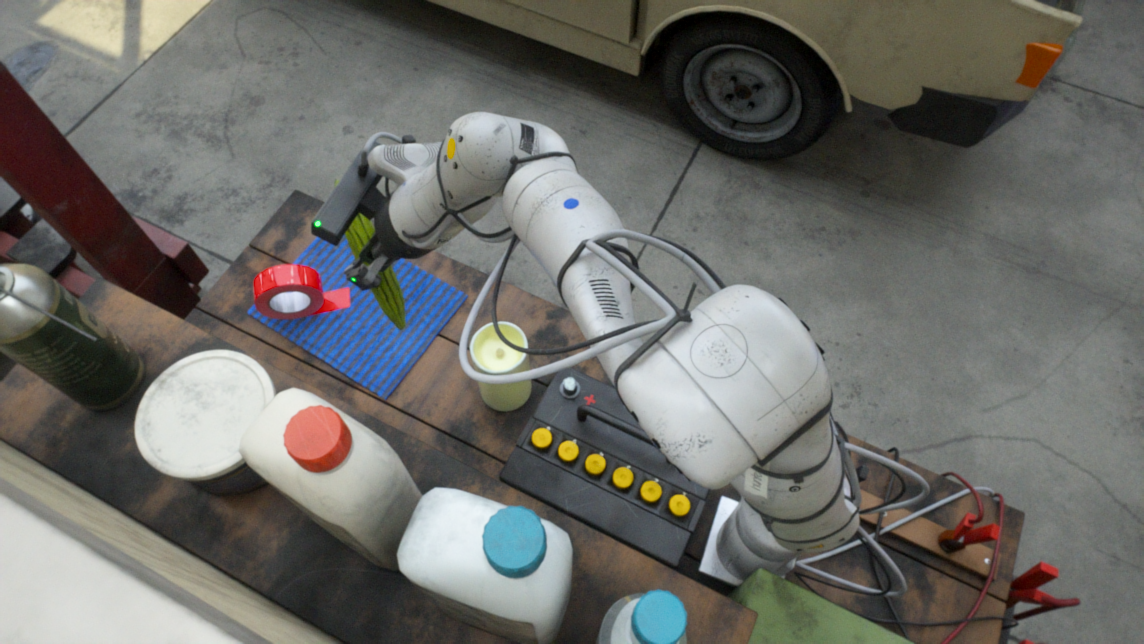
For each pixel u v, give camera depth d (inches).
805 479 22.09
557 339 48.73
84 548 6.54
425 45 108.92
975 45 71.49
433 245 31.12
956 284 89.59
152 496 26.05
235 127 101.40
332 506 18.60
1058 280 89.86
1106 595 72.76
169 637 6.15
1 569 6.41
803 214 94.50
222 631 6.24
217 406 24.30
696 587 24.62
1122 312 87.76
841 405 82.19
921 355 85.09
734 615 24.20
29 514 6.68
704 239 92.68
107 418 27.42
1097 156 99.02
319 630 24.04
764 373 16.33
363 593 24.52
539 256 22.40
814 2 74.78
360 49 108.53
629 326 17.89
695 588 24.60
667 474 37.44
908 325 86.94
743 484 23.38
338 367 47.59
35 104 40.87
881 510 31.16
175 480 26.32
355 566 24.93
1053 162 98.53
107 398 26.94
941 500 43.71
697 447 16.45
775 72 86.01
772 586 33.59
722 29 82.98
